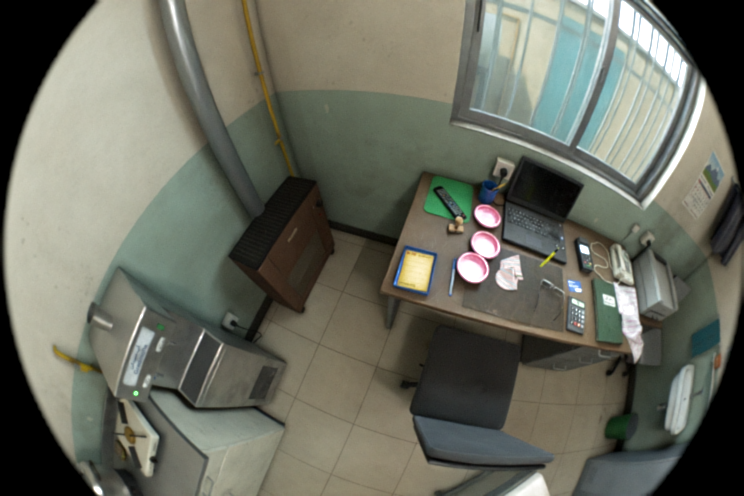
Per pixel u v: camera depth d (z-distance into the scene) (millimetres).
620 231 793
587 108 540
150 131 458
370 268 1695
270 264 1016
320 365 1326
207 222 871
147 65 307
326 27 632
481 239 881
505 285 774
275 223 1052
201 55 488
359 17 573
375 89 842
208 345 712
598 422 820
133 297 395
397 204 1407
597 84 430
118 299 387
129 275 499
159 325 428
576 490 484
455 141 922
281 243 1061
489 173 981
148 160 496
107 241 401
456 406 792
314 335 1435
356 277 1659
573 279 765
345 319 1493
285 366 1316
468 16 487
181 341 630
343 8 546
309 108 1018
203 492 315
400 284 794
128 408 332
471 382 851
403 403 1185
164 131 515
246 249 976
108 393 322
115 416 312
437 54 629
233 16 486
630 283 686
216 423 634
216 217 917
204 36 442
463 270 810
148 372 376
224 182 902
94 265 351
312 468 939
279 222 1054
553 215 903
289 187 1187
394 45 649
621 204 689
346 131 1081
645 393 615
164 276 686
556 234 869
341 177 1379
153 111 433
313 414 1149
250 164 1025
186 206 734
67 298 222
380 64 736
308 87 913
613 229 816
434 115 856
